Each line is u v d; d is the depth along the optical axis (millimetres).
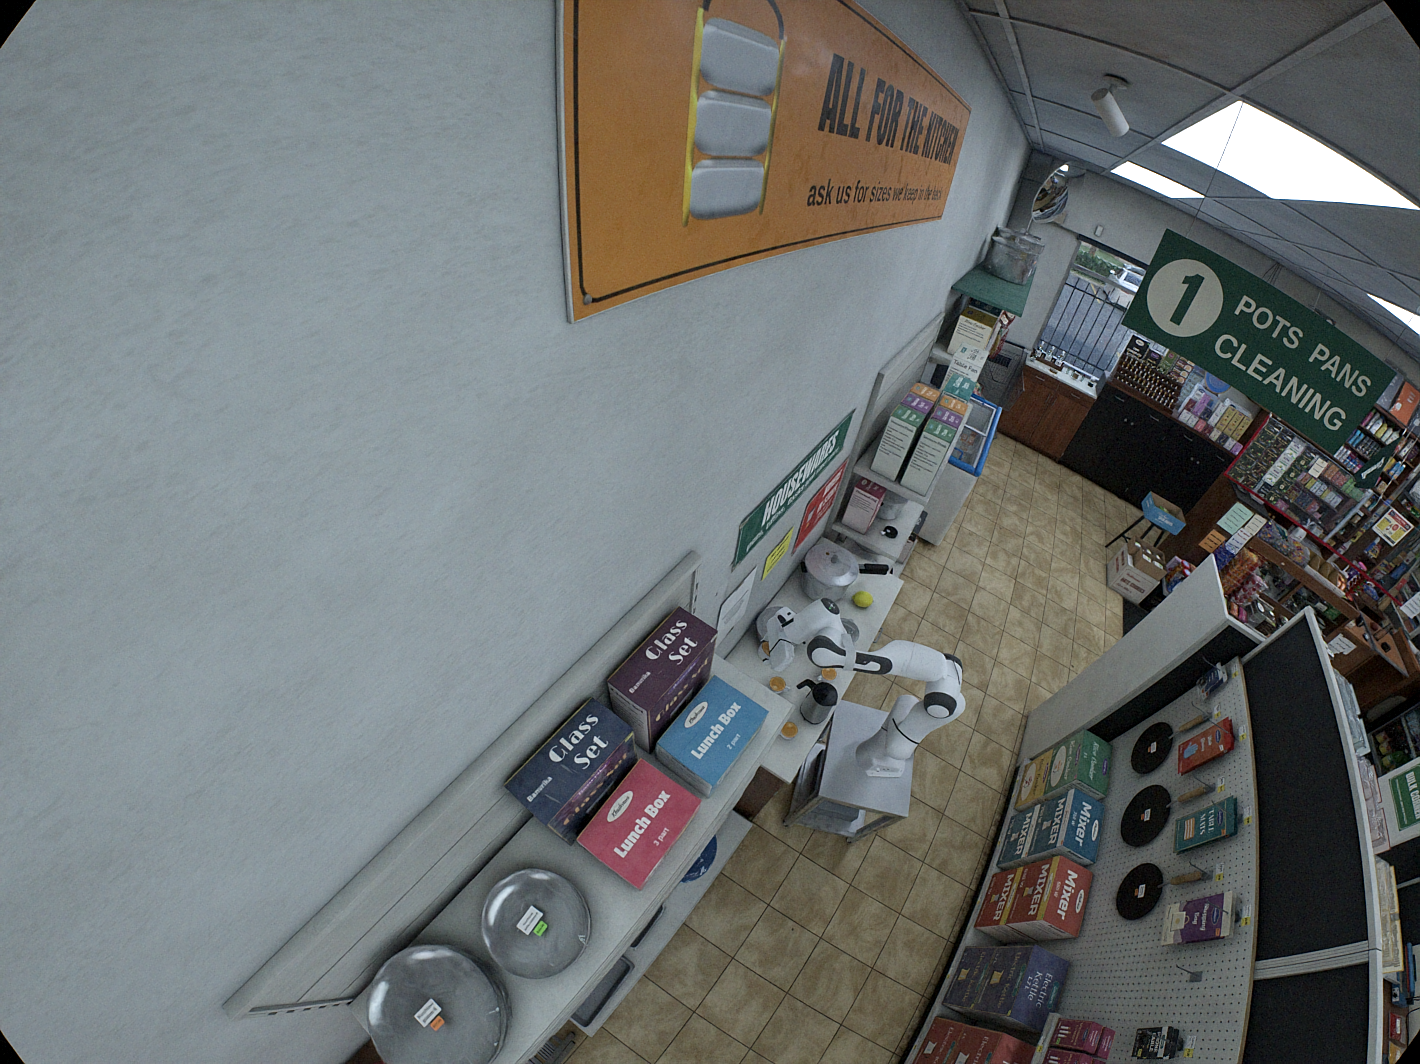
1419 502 2152
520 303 405
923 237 1456
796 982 1702
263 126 165
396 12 178
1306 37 230
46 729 161
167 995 267
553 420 523
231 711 310
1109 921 1205
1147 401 3862
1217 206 1872
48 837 159
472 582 533
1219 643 1363
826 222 801
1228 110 618
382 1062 752
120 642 208
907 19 632
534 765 787
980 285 2606
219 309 201
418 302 322
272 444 273
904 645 1367
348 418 319
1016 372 4937
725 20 366
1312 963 446
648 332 582
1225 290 804
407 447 380
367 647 432
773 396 1029
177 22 93
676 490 865
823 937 1849
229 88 137
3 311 92
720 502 1072
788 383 1065
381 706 481
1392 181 362
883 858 2121
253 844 365
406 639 478
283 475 290
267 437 267
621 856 816
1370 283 1116
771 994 1662
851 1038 1516
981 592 3426
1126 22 508
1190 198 2095
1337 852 559
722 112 450
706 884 1906
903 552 3313
